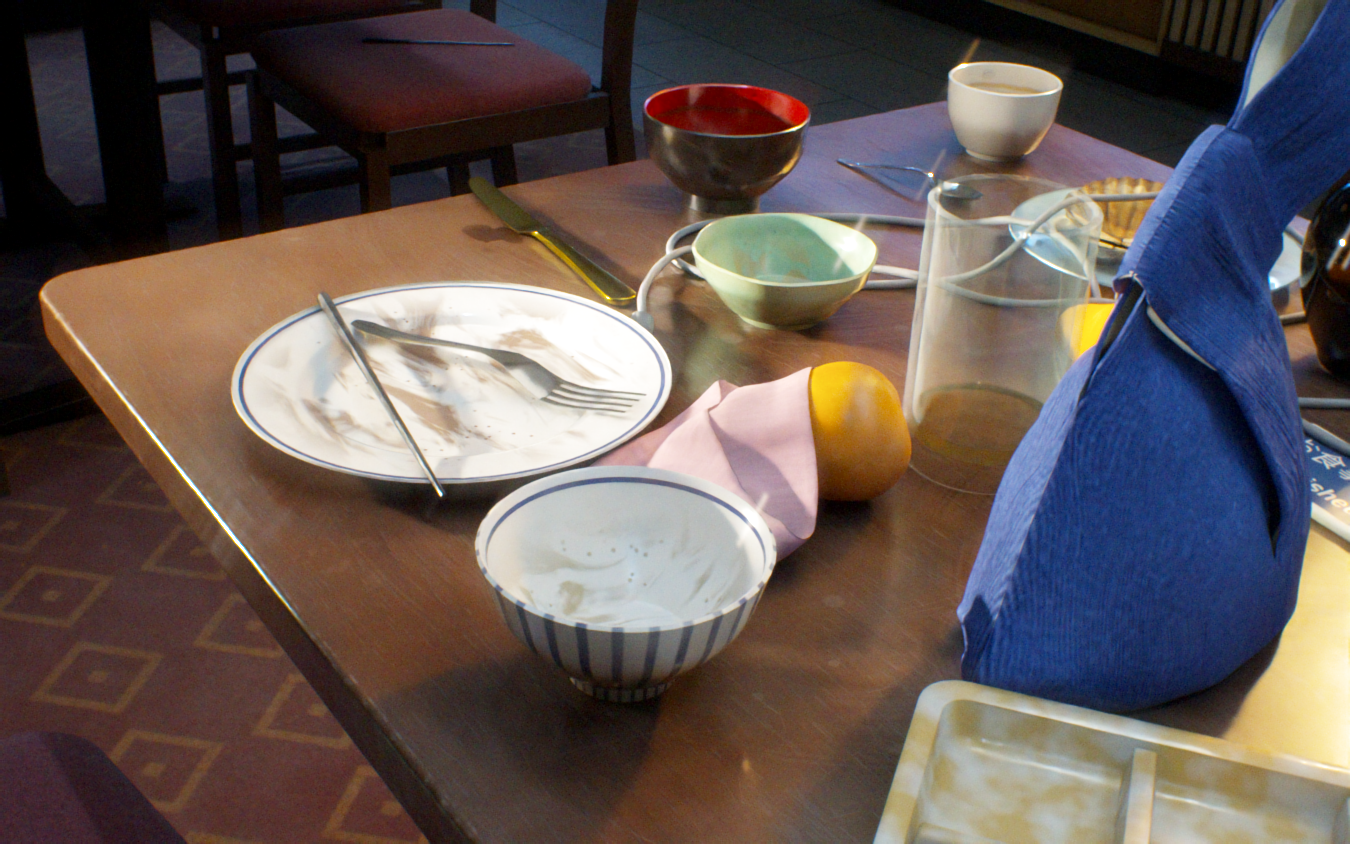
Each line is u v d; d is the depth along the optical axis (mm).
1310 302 903
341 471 750
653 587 675
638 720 627
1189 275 591
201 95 3576
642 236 1065
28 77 2682
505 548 648
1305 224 1131
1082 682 620
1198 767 593
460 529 742
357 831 1570
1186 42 3696
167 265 994
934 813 580
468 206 1100
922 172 1158
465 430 809
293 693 1752
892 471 748
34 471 2139
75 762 996
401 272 998
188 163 3192
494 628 676
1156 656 622
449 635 670
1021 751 610
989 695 614
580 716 627
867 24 4333
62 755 1000
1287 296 1017
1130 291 592
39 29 3970
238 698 1741
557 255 1026
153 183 2182
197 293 959
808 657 666
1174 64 3734
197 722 1704
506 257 1025
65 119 3398
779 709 636
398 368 867
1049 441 608
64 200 2569
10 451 2183
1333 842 574
